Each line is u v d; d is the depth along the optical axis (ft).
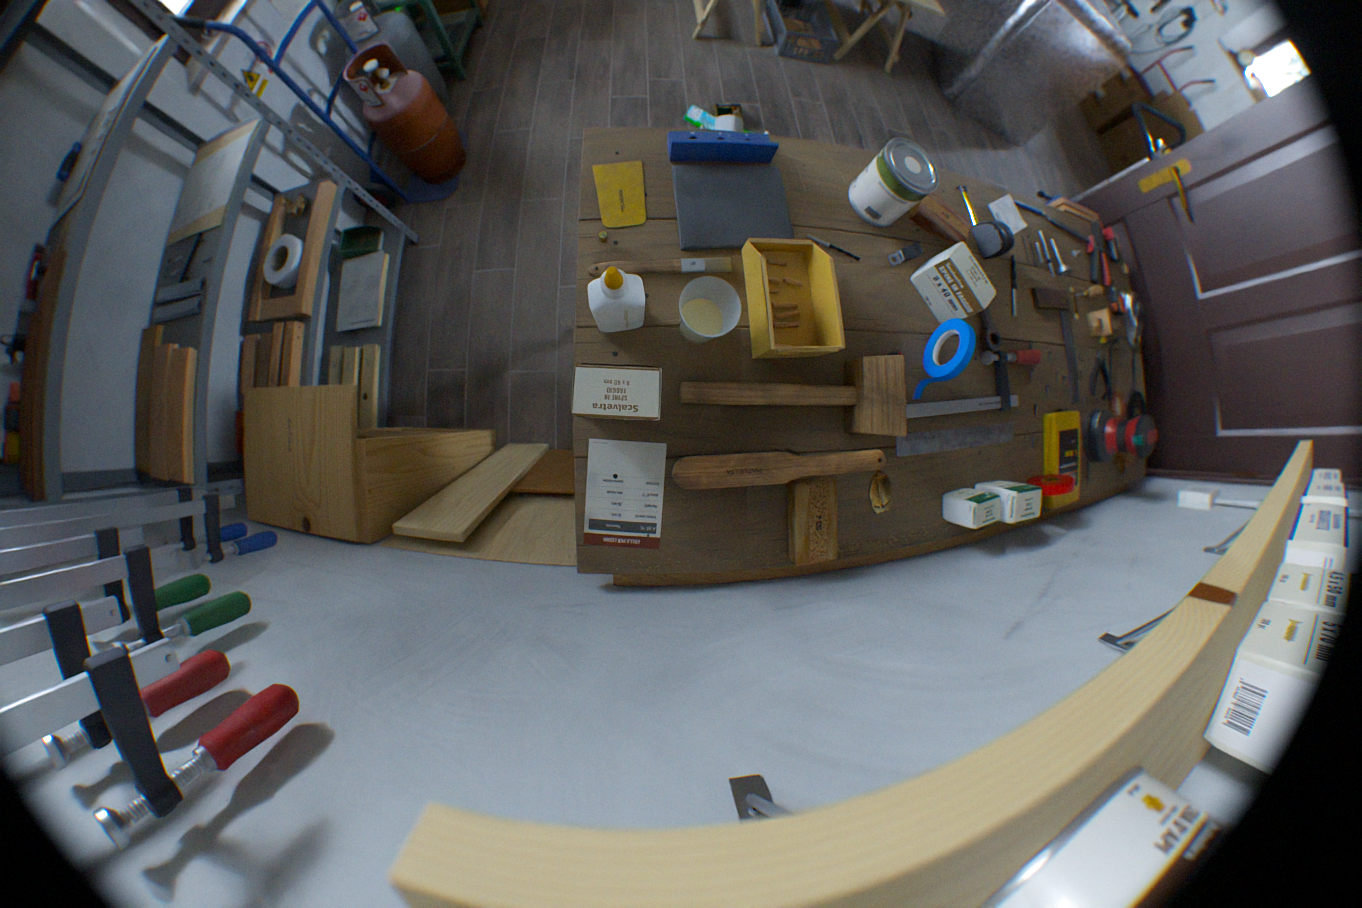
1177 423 1.536
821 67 4.781
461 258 4.438
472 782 0.533
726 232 1.706
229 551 1.192
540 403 4.276
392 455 2.238
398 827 0.367
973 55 3.688
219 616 0.717
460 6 4.535
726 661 1.051
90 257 1.010
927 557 1.635
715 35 4.823
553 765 0.618
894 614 1.151
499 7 4.932
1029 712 0.476
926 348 1.669
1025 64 3.135
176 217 1.669
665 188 1.748
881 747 0.568
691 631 1.254
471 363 4.317
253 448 1.889
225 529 1.361
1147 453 1.161
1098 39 1.901
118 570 0.418
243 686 0.566
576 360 1.671
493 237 4.462
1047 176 4.700
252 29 1.796
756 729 0.723
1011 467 1.619
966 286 1.393
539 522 2.473
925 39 4.973
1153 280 1.658
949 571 1.406
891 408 1.452
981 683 0.655
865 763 0.535
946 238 1.680
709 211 1.715
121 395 1.376
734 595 1.548
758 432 1.643
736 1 4.937
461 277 4.415
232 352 2.550
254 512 1.847
